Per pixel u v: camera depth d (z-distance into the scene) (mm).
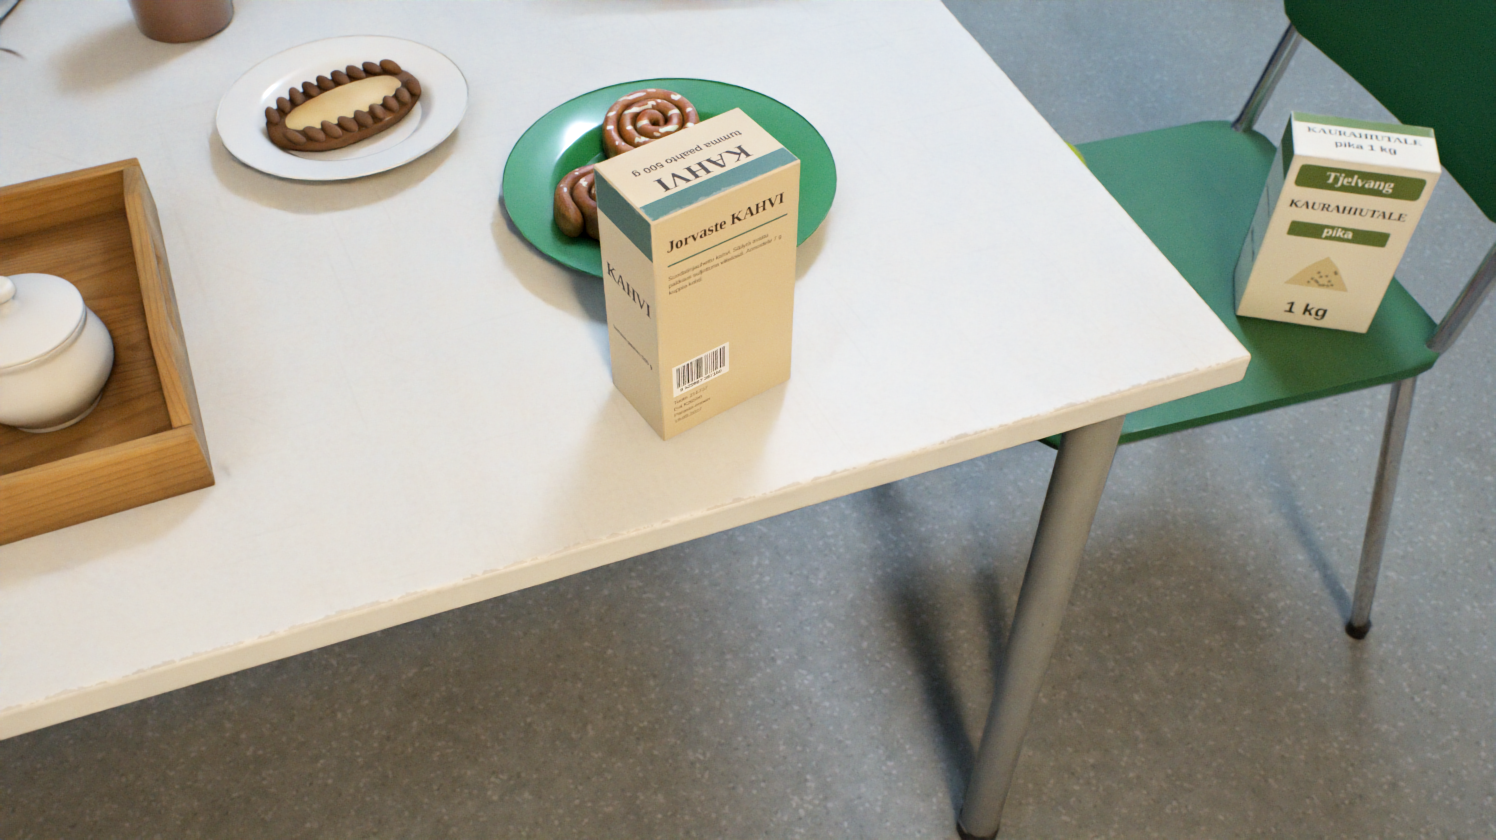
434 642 1621
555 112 1032
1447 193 2186
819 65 1112
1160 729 1548
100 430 835
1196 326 912
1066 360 891
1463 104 1259
